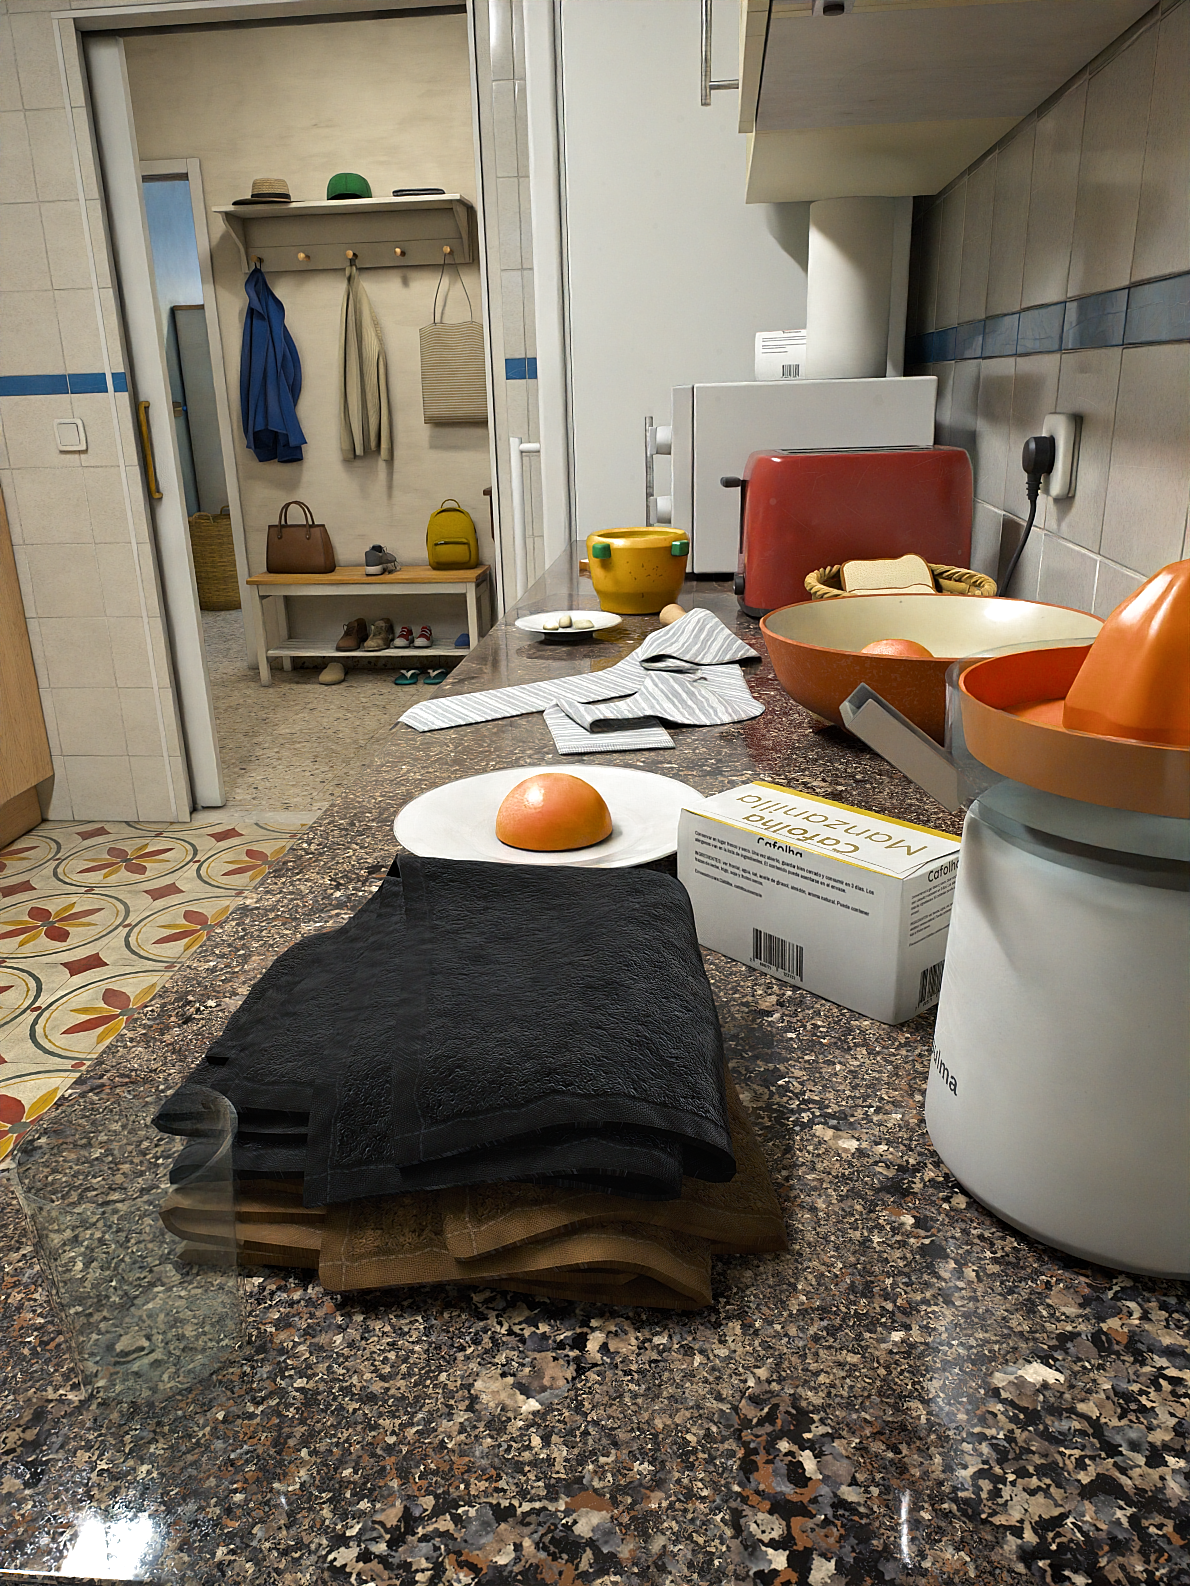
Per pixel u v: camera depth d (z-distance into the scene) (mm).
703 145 1994
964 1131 404
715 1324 363
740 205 2018
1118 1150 360
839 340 1616
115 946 2716
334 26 4543
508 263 2894
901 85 1202
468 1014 425
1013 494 1443
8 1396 345
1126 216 1048
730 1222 389
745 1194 402
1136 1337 353
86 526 3233
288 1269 391
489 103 2786
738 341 2089
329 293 4864
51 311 3055
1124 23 1011
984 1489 307
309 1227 392
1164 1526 295
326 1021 450
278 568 5055
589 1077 388
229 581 6884
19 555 3282
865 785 836
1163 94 963
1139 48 1020
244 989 577
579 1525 300
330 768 3955
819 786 837
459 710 1056
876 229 1572
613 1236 368
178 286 6903
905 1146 444
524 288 2909
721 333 2087
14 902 2973
